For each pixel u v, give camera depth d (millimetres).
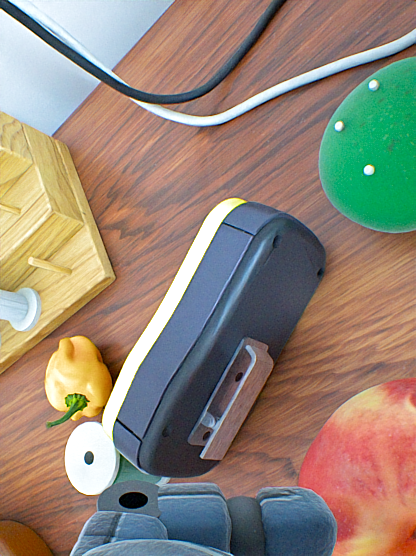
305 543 129
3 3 274
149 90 377
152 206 361
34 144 387
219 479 304
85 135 411
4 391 429
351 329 270
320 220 288
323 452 198
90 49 409
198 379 247
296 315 278
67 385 337
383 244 267
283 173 305
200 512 129
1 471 418
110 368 364
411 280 257
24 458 404
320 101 298
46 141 401
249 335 258
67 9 379
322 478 193
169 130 361
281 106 312
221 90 339
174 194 351
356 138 236
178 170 352
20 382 418
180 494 135
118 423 260
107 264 372
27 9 280
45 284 398
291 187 301
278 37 319
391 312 260
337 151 243
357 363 266
